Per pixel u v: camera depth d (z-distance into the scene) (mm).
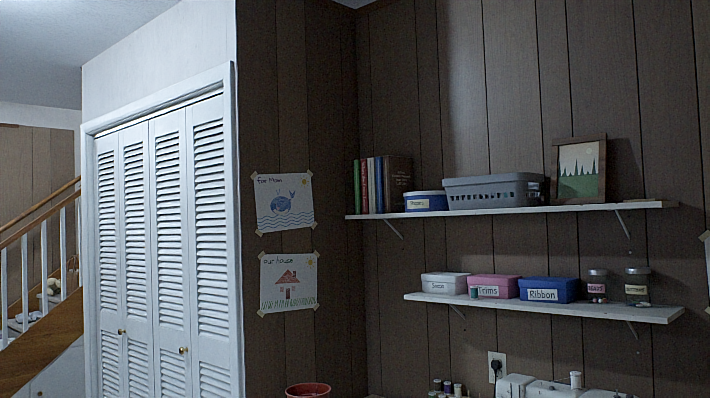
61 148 4786
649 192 1529
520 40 1810
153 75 2341
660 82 1509
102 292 2844
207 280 2099
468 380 1949
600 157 1571
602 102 1622
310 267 2088
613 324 1597
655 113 1518
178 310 2272
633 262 1559
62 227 3901
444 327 2024
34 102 3773
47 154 4697
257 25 1959
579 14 1670
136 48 2466
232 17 1905
